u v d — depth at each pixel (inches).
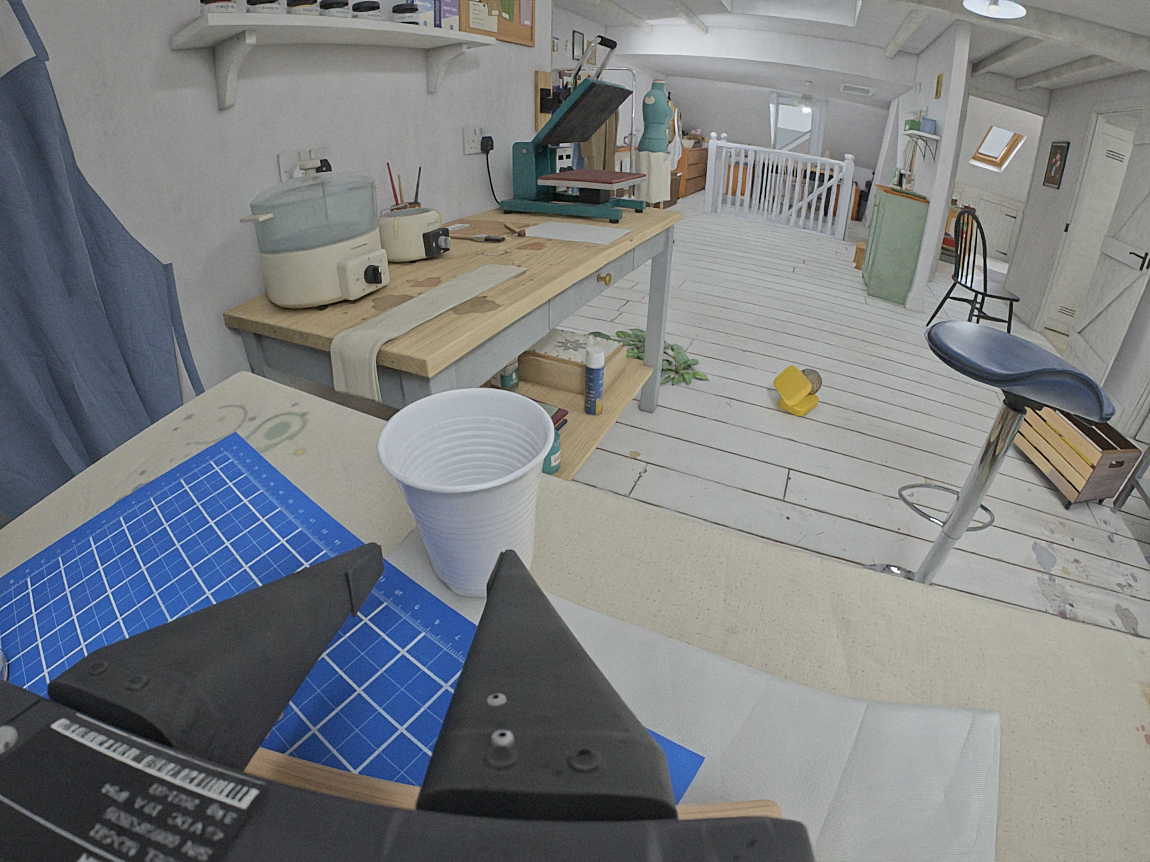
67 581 7.60
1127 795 4.17
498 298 33.02
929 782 5.33
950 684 6.70
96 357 23.62
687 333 105.83
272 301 32.02
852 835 4.93
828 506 61.13
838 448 71.82
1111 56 57.52
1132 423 73.79
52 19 14.83
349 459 12.05
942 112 102.37
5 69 13.89
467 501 6.98
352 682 7.00
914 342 109.74
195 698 2.57
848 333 111.07
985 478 33.79
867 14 103.08
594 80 47.00
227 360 35.97
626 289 129.02
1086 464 53.18
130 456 11.77
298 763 4.98
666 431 75.12
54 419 21.49
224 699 2.81
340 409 14.00
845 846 4.82
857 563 52.88
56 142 16.86
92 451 24.97
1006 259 241.82
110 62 18.98
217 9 21.02
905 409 82.08
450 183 55.41
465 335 28.11
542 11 58.44
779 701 6.92
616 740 2.57
